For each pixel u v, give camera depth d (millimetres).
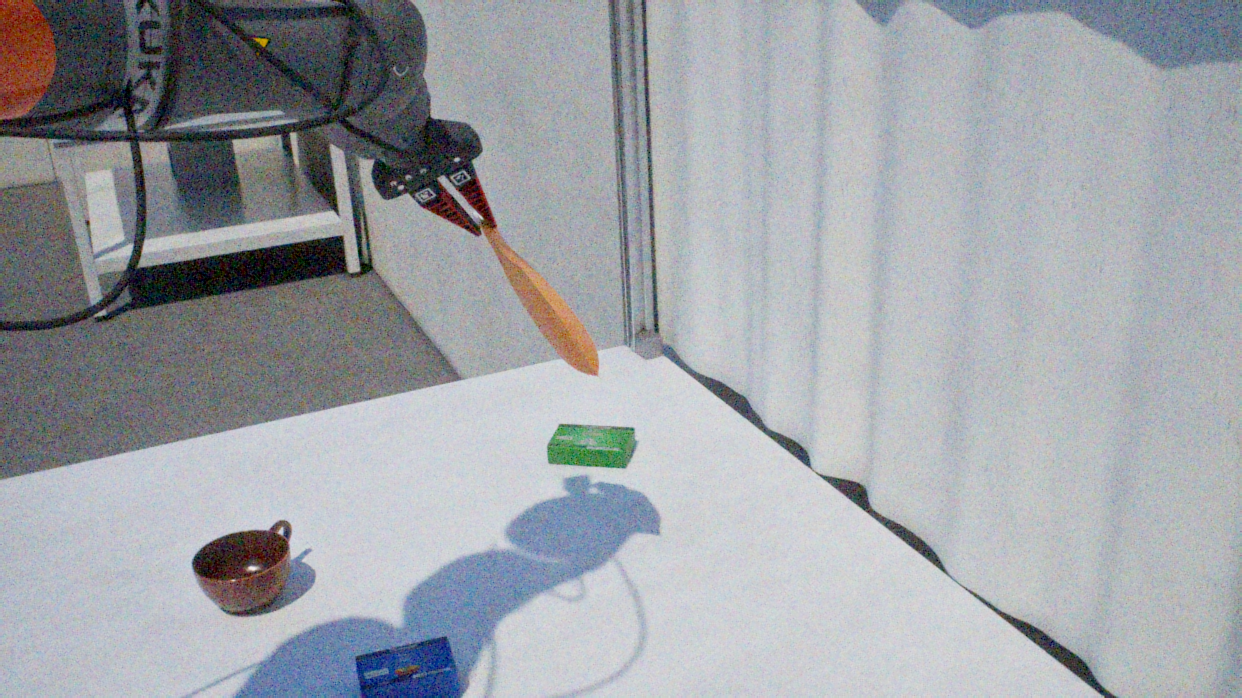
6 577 1526
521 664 1323
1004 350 1276
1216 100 985
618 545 1535
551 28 2487
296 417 1919
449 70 3260
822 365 1617
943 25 1273
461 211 1206
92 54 741
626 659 1323
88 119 779
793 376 1735
